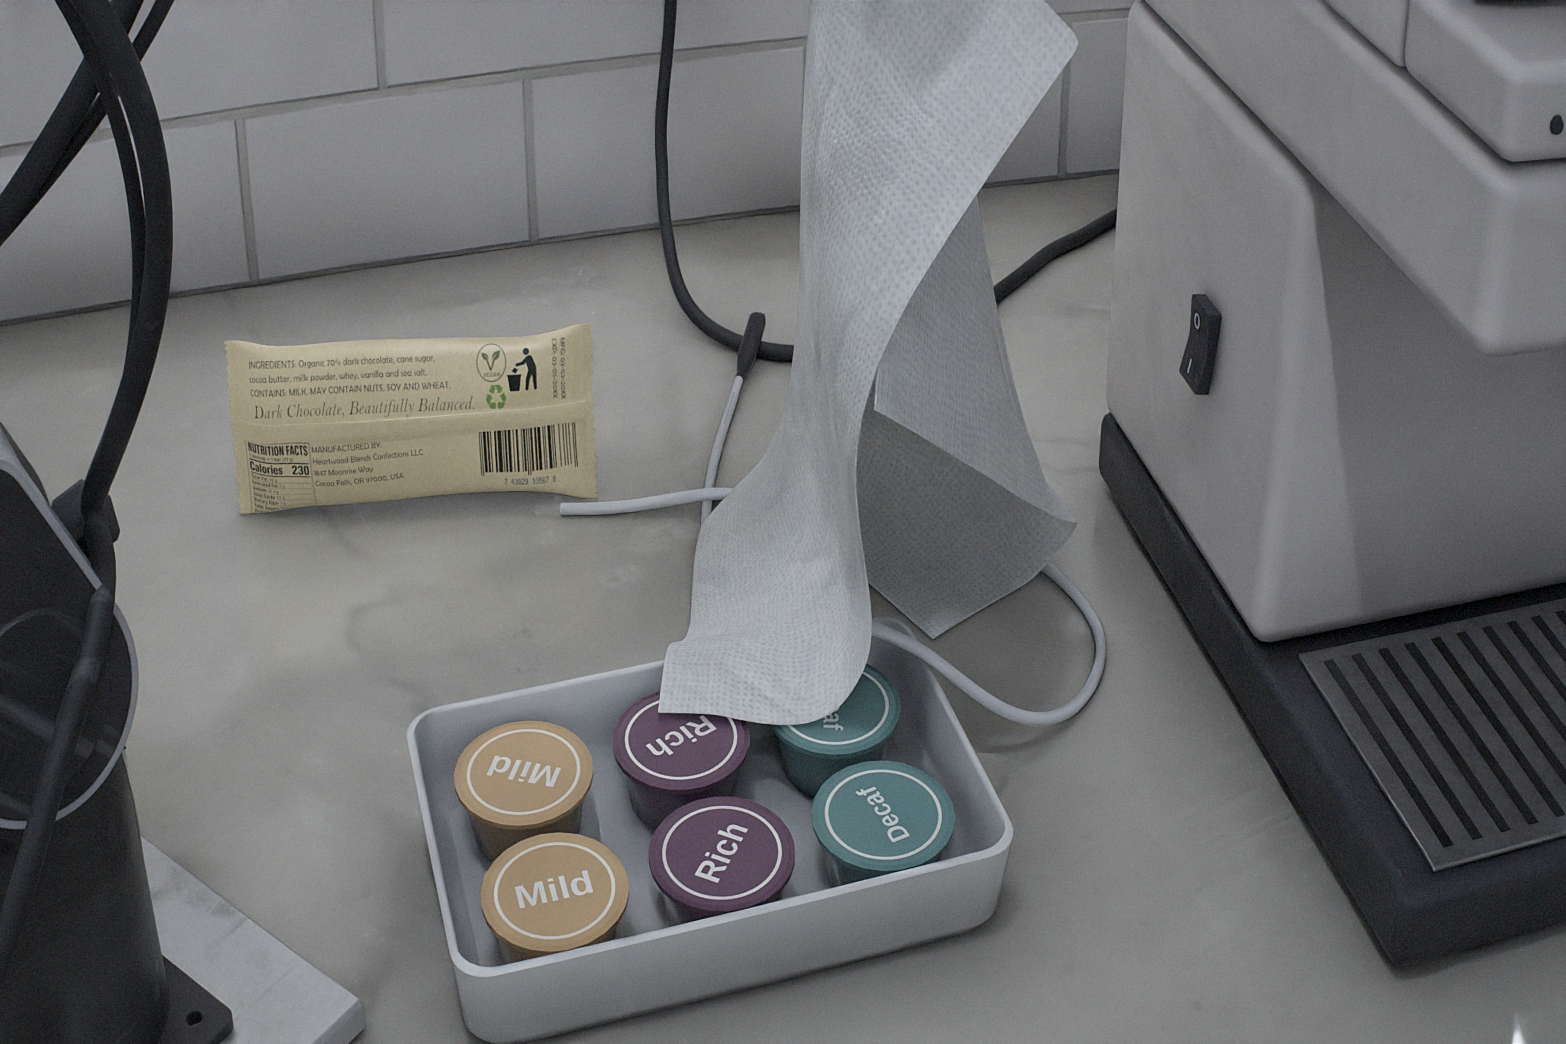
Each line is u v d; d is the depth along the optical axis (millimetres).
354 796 727
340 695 771
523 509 869
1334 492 714
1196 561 784
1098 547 844
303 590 824
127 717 547
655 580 828
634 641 797
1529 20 555
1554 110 534
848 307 649
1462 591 748
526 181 1044
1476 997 641
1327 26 633
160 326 500
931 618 805
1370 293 684
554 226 1057
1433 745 690
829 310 661
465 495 877
